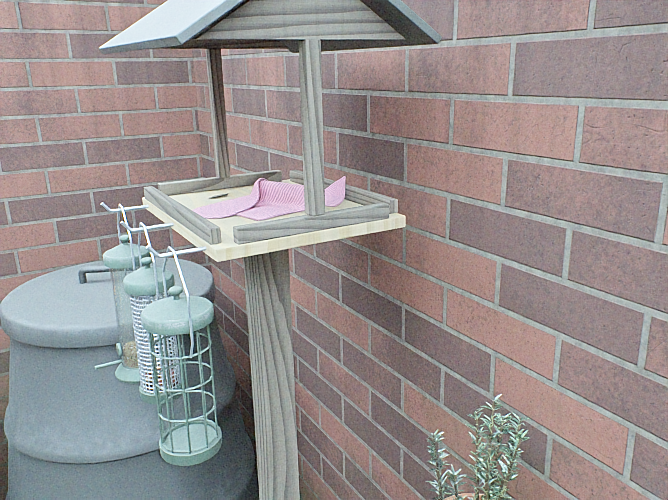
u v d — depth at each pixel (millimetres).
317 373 1461
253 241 775
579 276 747
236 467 1588
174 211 891
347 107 1143
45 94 1688
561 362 795
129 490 1374
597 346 742
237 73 1580
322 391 1453
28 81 1660
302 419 1590
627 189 672
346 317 1286
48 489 1376
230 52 1597
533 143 774
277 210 927
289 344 1037
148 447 1370
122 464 1362
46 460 1354
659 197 642
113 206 1854
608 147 684
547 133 753
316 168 797
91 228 1837
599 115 687
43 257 1788
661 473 697
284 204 958
